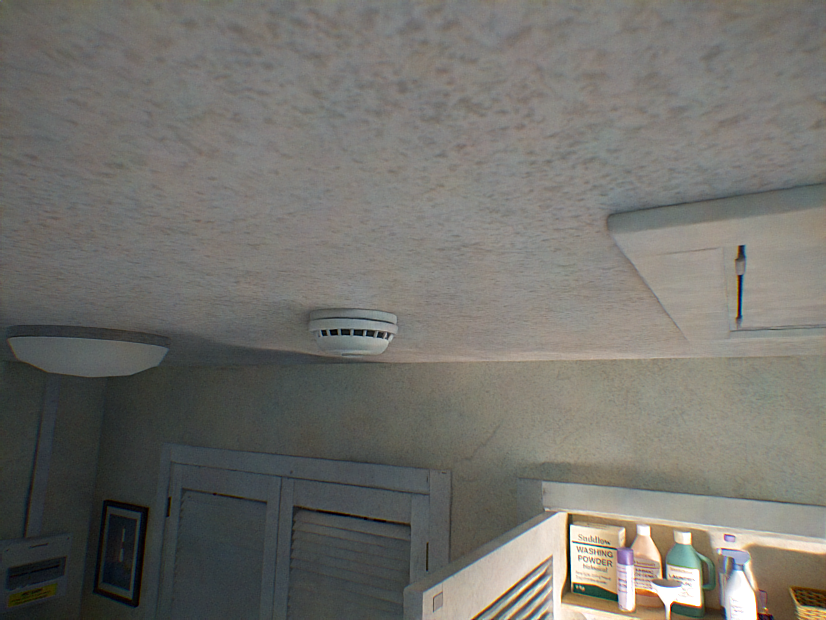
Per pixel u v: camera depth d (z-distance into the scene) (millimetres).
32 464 2203
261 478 1915
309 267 478
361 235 380
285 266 476
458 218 340
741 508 1176
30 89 204
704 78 188
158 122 228
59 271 516
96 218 356
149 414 2293
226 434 2038
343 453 1752
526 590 1377
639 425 1321
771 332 787
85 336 938
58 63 188
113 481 2343
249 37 172
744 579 1735
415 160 259
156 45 177
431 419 1612
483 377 1550
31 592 2095
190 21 165
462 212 329
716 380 1254
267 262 463
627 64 182
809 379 1165
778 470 1166
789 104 203
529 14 159
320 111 216
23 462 2176
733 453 1213
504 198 305
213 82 198
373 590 1631
